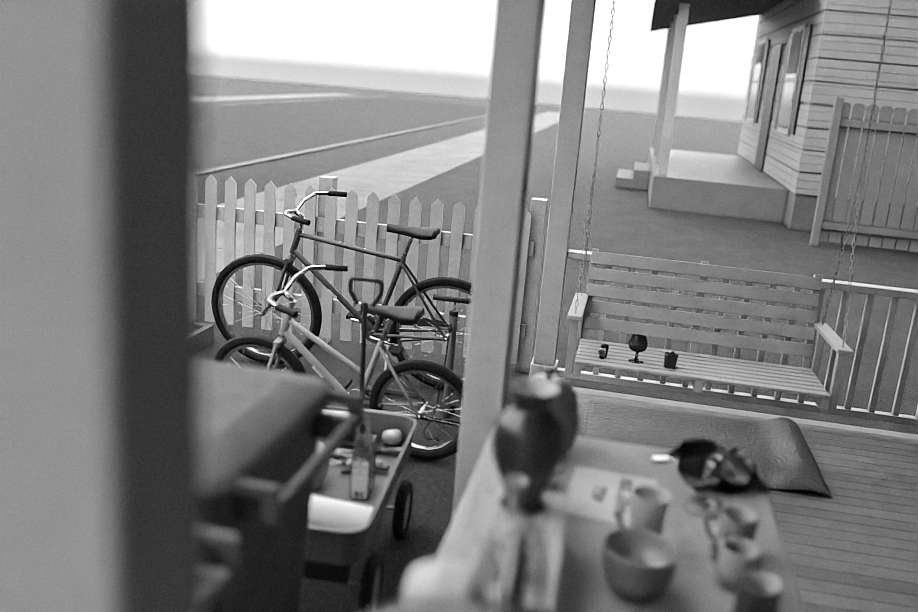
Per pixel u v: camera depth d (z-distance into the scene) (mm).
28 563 570
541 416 1767
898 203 10610
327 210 5307
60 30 477
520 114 2405
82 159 492
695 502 2149
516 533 1189
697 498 2165
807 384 4118
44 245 511
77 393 530
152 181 541
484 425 2645
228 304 5069
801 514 3803
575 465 2360
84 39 475
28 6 477
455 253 5212
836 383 3974
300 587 2122
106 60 479
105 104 485
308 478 1711
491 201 2479
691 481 2286
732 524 1918
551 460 1766
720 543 1852
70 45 478
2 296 525
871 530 3704
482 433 2652
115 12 480
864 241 10794
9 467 554
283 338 4009
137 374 553
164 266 569
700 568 1897
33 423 542
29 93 489
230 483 1560
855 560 3449
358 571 3115
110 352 522
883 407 5238
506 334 2563
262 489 1553
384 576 3098
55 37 478
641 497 1986
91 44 475
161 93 538
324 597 2946
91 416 532
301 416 1864
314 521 2650
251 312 5571
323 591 2980
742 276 4489
